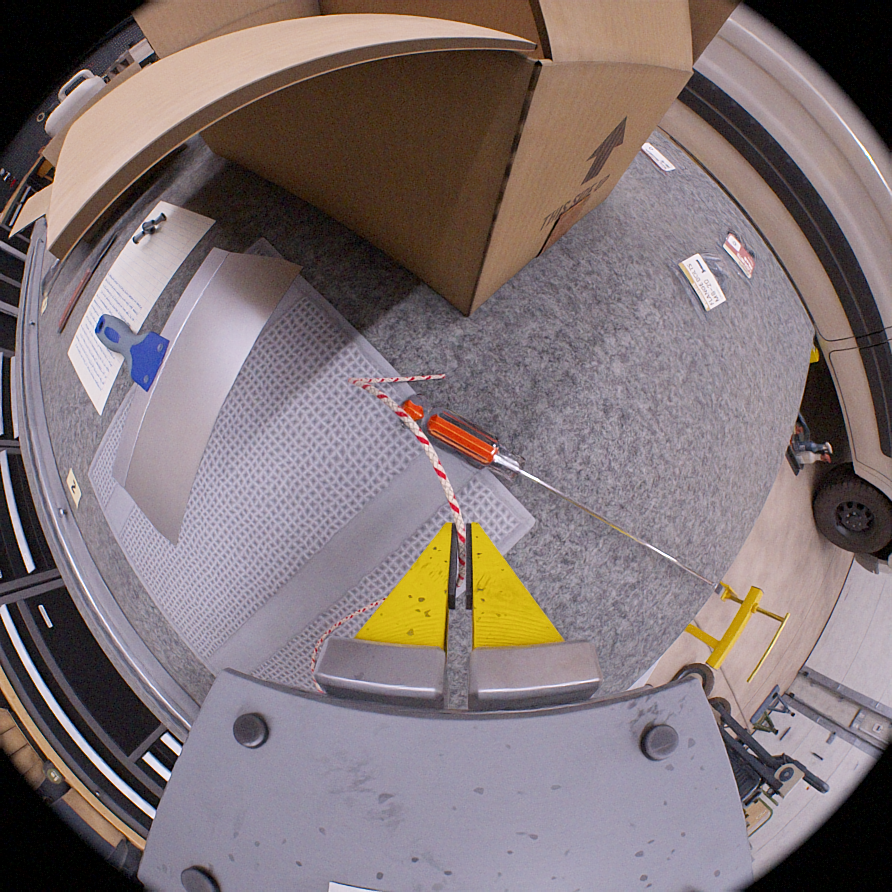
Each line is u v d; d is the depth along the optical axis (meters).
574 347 0.206
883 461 0.422
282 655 0.184
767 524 1.065
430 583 0.076
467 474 0.196
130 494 0.177
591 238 0.212
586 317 0.208
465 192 0.098
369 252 0.202
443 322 0.203
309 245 0.201
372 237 0.190
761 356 0.220
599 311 0.209
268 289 0.193
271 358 0.193
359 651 0.051
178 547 0.183
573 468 0.203
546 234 0.175
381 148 0.097
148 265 0.192
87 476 0.181
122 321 0.174
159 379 0.182
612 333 0.209
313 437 0.192
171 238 0.194
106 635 0.162
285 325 0.195
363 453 0.194
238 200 0.199
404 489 0.194
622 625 0.200
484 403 0.202
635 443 0.206
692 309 0.215
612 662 0.199
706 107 0.365
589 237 0.212
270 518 0.189
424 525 0.194
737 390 0.215
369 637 0.058
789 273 0.640
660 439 0.207
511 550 0.199
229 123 0.122
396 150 0.094
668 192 0.223
